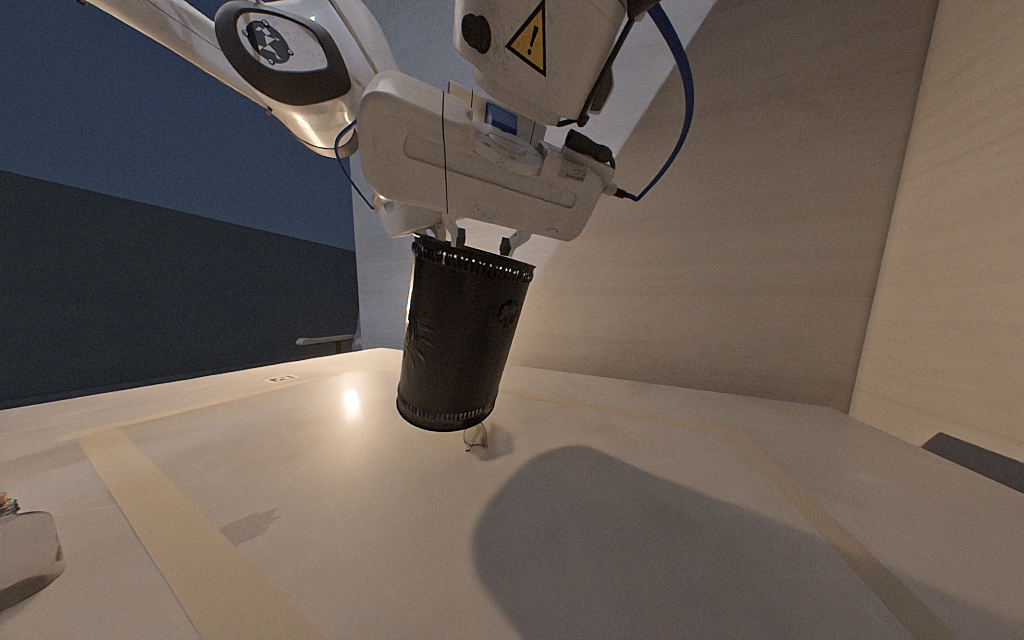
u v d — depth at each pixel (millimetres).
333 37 249
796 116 726
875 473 356
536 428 460
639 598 193
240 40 217
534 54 104
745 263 810
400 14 1203
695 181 836
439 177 166
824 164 716
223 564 210
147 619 173
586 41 105
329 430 433
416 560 217
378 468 337
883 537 253
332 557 218
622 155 909
